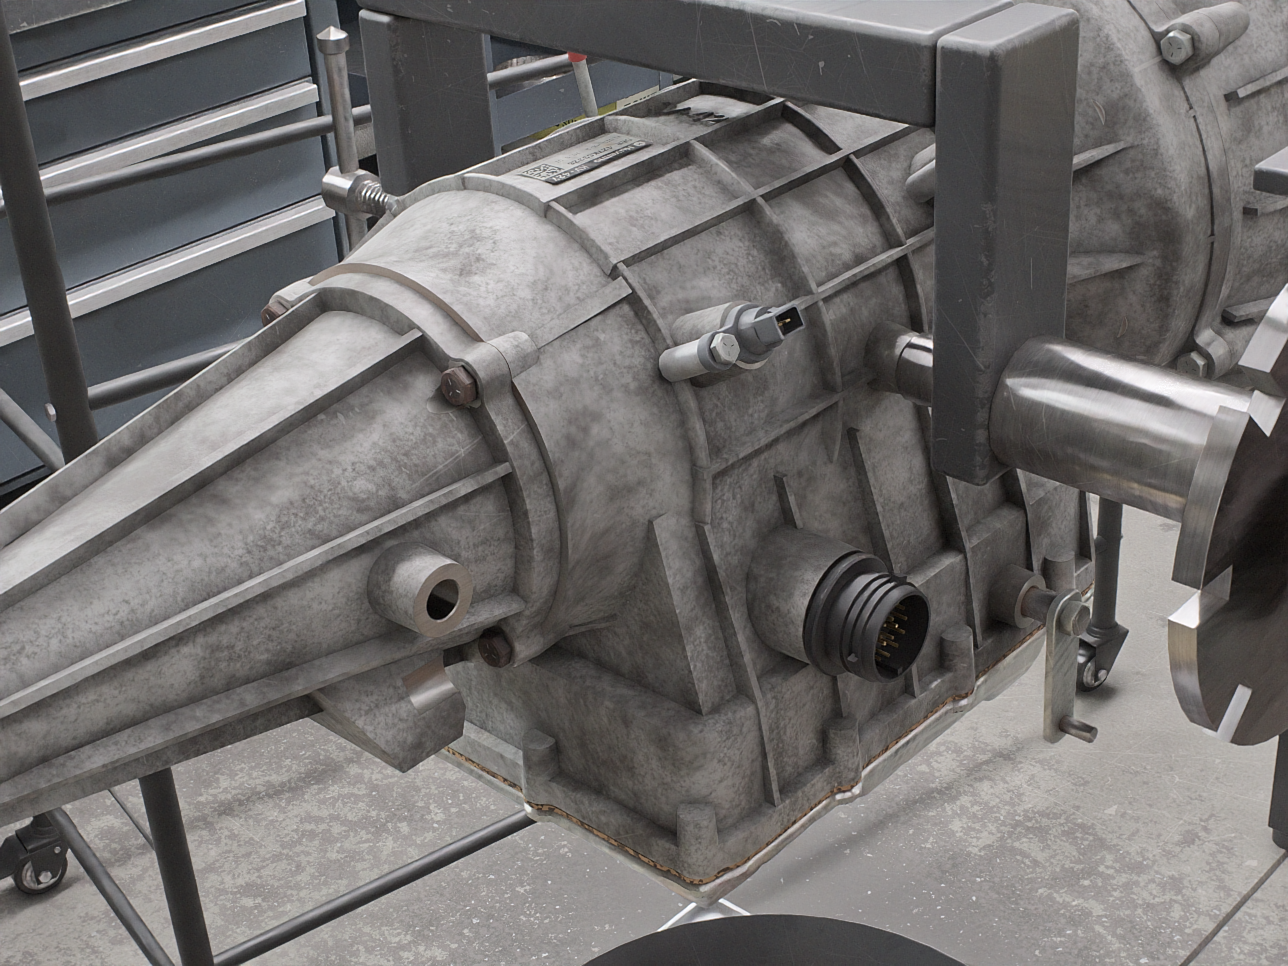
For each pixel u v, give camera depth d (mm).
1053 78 776
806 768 876
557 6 896
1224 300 1018
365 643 754
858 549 840
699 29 841
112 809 2334
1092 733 964
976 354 806
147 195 2547
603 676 857
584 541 784
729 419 814
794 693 853
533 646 812
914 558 921
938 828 2209
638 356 784
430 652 800
